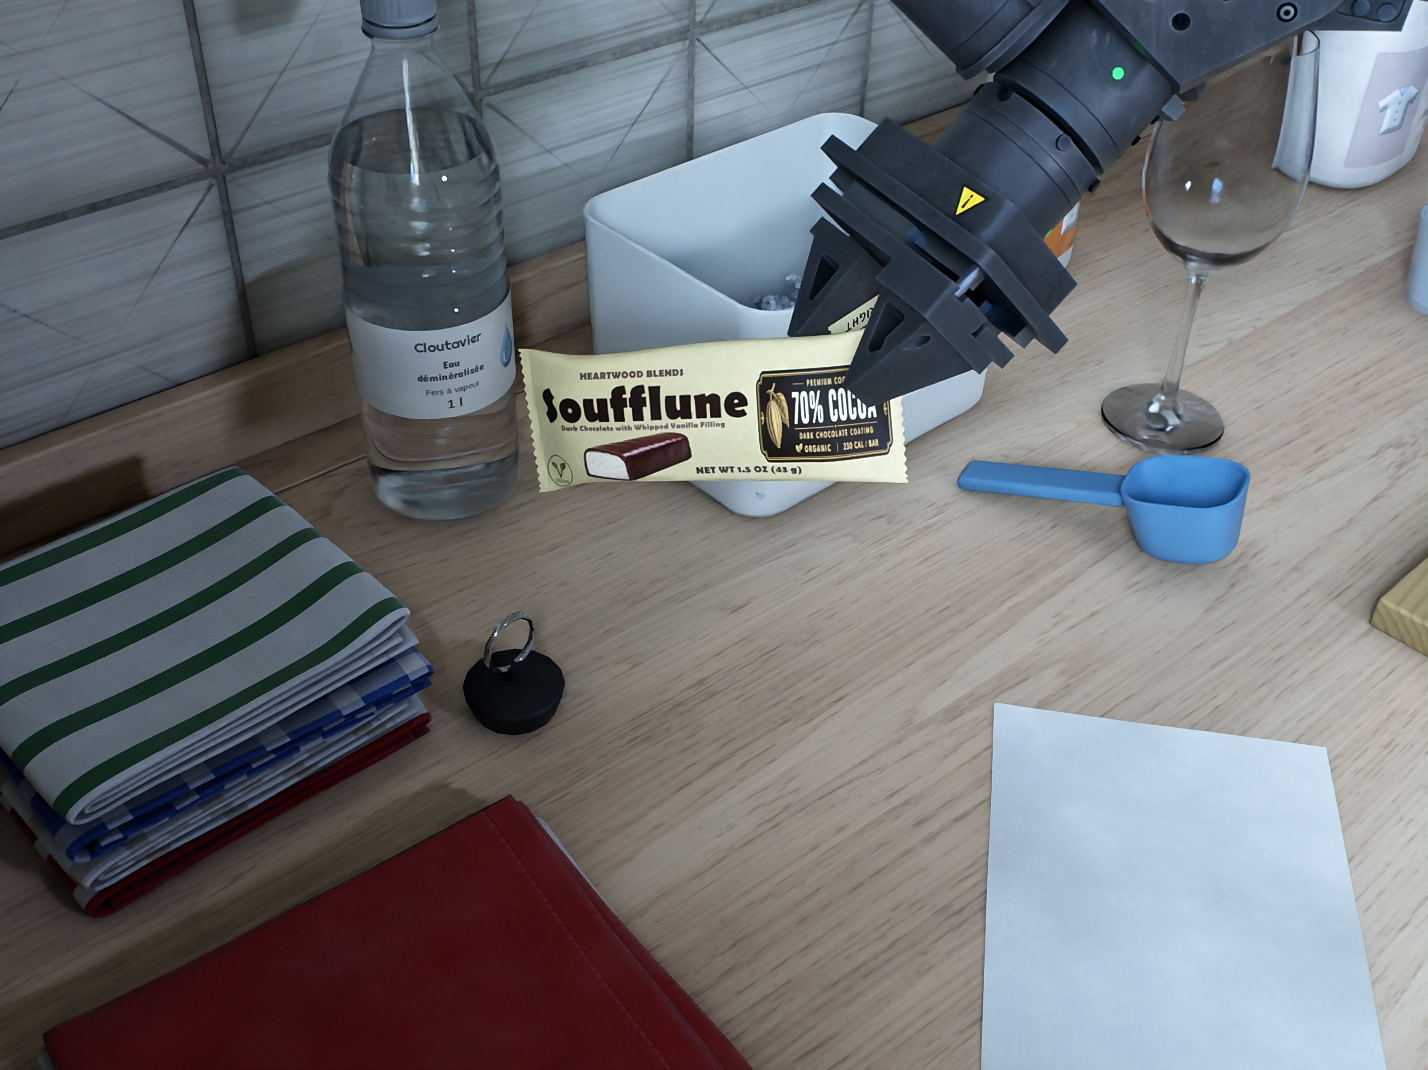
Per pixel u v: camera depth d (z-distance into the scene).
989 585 0.775
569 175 0.909
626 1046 0.551
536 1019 0.559
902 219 0.574
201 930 0.603
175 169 0.747
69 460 0.770
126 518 0.705
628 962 0.578
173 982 0.564
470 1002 0.564
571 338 0.945
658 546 0.792
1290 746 0.693
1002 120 0.571
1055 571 0.785
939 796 0.666
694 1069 0.545
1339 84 1.084
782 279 0.942
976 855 0.641
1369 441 0.881
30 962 0.589
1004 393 0.910
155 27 0.705
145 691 0.623
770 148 0.881
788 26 0.963
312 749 0.646
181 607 0.663
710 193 0.865
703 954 0.600
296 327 0.839
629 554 0.787
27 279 0.727
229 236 0.786
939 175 0.573
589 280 0.820
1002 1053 0.569
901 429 0.609
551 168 0.898
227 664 0.637
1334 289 1.016
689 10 0.906
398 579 0.767
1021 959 0.601
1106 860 0.640
